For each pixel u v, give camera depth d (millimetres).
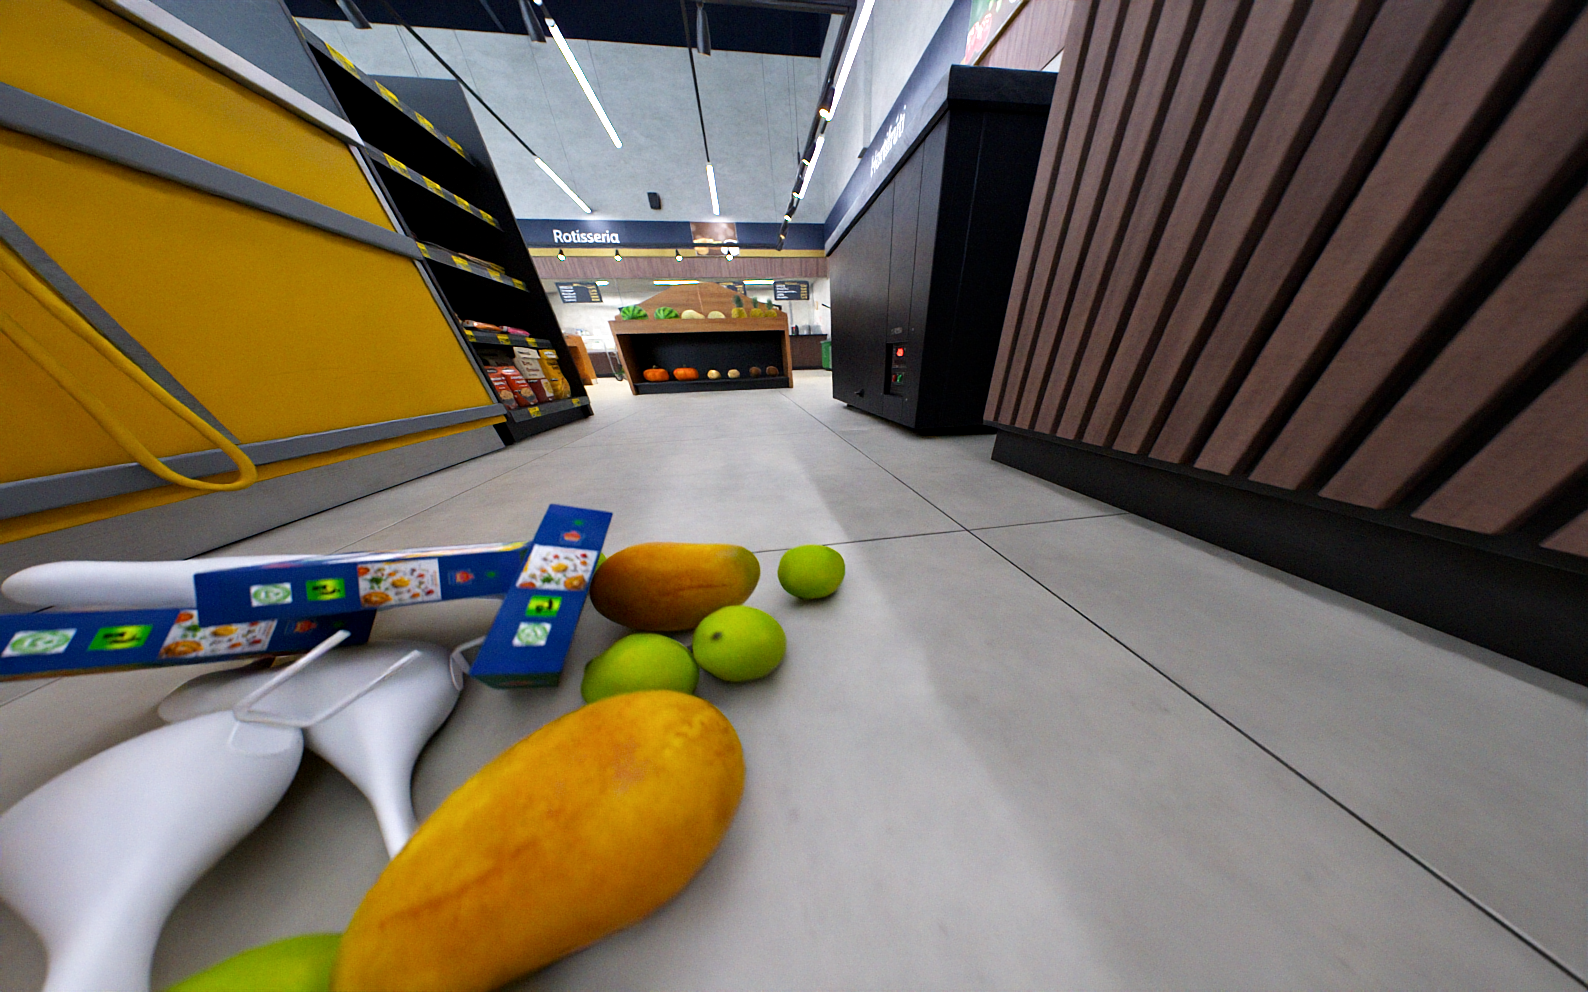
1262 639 300
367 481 743
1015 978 141
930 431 1129
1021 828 186
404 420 791
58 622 184
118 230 464
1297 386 334
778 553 463
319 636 241
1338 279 296
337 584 208
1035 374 617
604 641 324
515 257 1445
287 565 204
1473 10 229
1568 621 251
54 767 233
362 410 721
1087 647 298
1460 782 199
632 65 6999
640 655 232
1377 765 208
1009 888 165
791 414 1691
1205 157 363
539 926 125
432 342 913
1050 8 2550
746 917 159
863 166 5994
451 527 577
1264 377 347
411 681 233
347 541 540
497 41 6594
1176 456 430
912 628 326
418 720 220
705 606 298
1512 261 239
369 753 198
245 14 699
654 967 147
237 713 183
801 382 4296
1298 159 317
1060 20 2495
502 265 1452
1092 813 191
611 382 6417
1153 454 454
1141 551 438
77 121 435
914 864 174
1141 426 463
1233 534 425
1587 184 215
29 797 157
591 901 130
